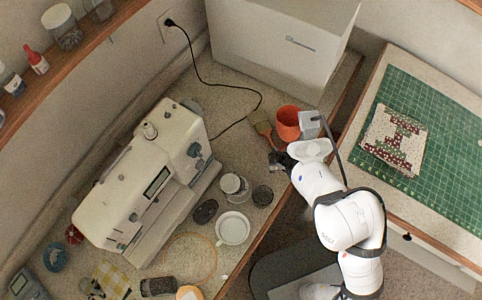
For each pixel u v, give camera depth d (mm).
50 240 833
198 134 700
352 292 424
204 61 1144
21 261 763
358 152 785
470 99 862
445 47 848
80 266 796
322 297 842
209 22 957
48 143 713
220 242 784
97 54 720
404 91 877
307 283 1110
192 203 839
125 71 857
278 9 761
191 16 995
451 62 875
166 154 641
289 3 774
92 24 575
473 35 733
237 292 1422
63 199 849
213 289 766
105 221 570
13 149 608
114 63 797
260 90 1067
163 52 974
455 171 740
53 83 510
